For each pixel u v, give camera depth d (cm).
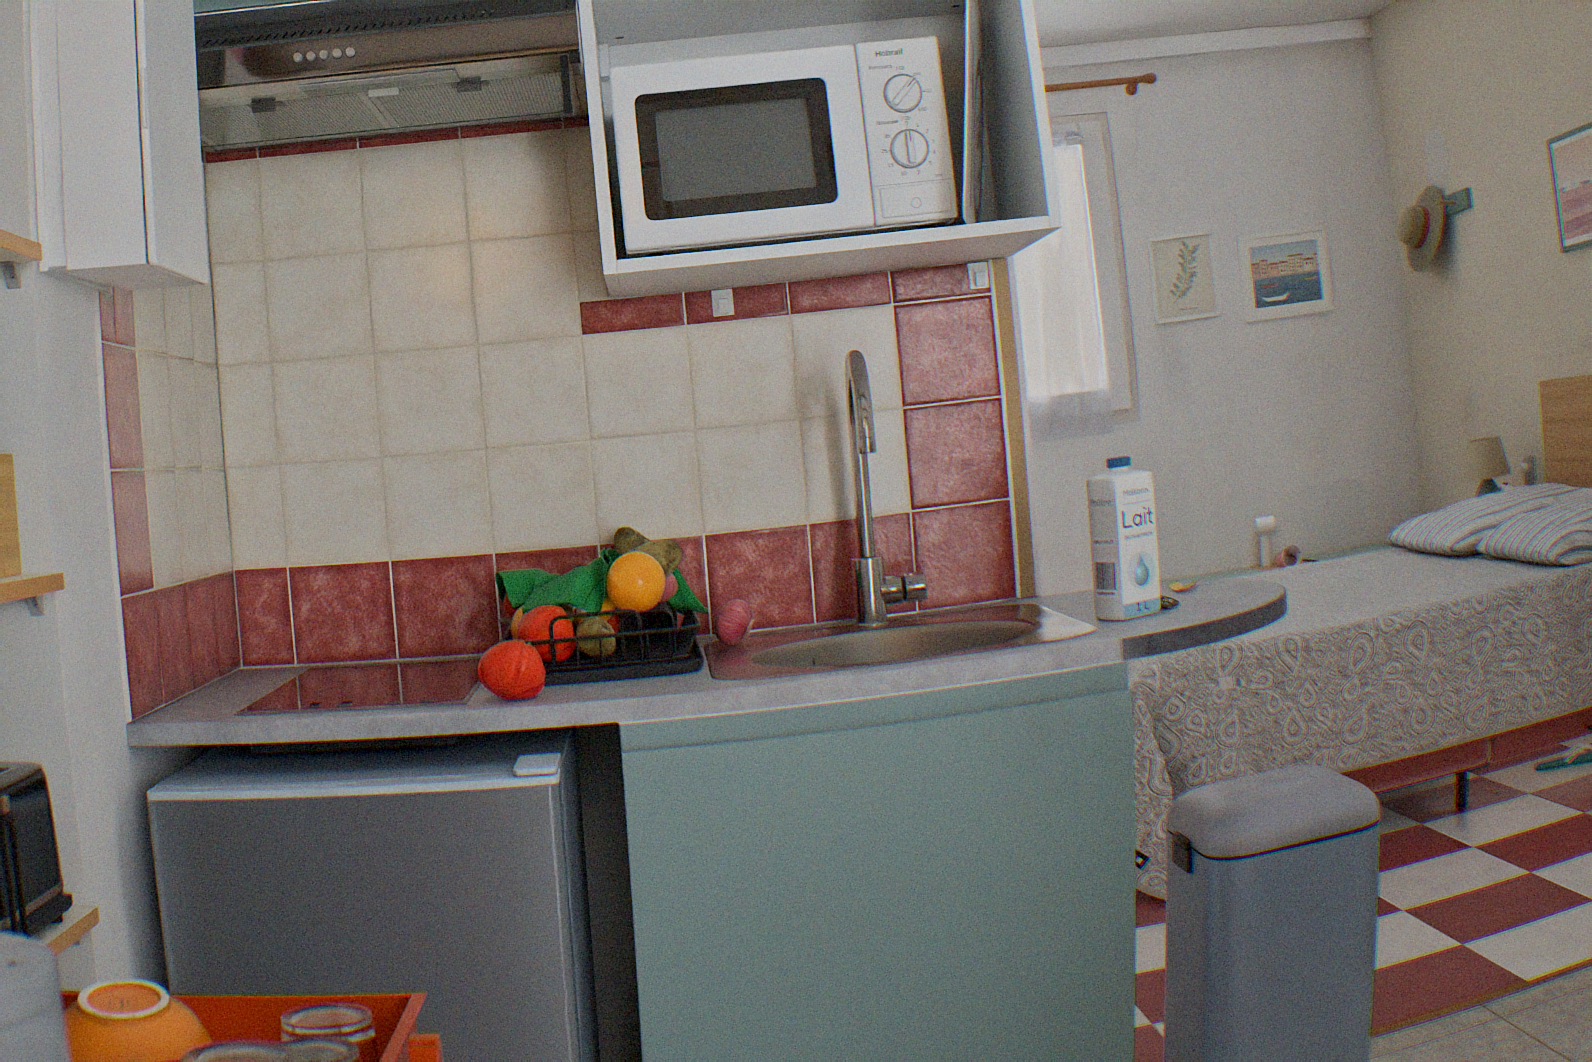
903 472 273.5
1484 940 276.3
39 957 60.7
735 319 280.3
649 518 276.5
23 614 198.0
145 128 207.5
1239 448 656.1
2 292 204.4
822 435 275.8
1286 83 677.6
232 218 291.1
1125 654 205.1
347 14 264.6
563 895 198.6
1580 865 300.7
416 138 290.2
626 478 277.9
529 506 278.7
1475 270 586.7
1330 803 200.9
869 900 201.5
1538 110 526.0
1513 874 311.1
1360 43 676.6
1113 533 223.5
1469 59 579.8
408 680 246.0
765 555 273.7
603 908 267.3
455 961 198.1
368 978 198.7
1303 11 654.5
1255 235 667.4
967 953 198.9
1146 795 377.4
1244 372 660.8
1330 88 675.1
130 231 206.0
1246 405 658.6
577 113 282.7
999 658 206.9
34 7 212.0
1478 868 323.8
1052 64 684.9
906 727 204.9
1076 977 196.6
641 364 280.6
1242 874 199.2
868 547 260.4
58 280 213.6
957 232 242.1
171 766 234.4
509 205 286.9
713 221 246.2
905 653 252.1
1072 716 202.8
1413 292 648.0
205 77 243.0
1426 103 623.4
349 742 220.6
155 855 204.0
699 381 279.2
